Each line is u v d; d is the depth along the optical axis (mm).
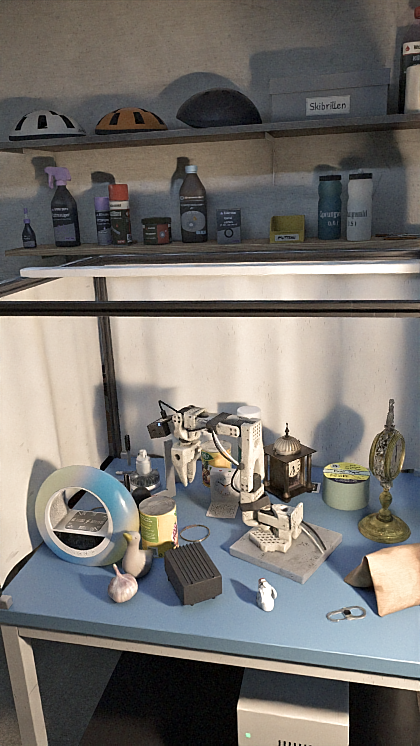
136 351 1565
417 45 1609
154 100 1929
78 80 1962
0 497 1120
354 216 1732
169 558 1068
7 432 1123
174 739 1429
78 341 1428
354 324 1414
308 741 1120
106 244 2003
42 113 1843
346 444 1520
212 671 1626
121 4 1862
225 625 988
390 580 993
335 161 1866
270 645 944
